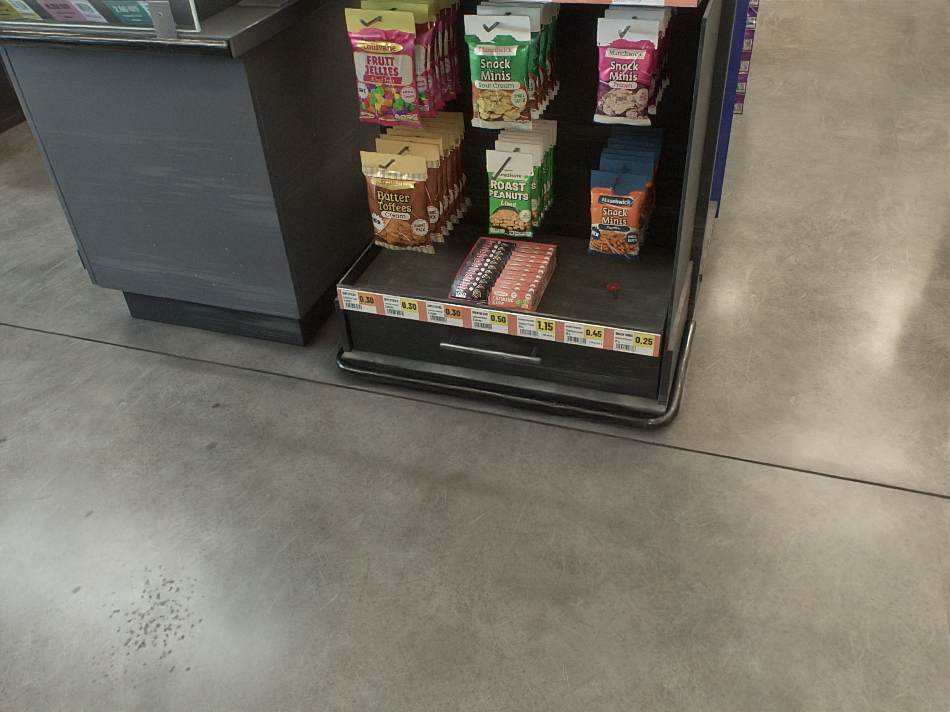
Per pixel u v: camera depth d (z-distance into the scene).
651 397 1.488
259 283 1.658
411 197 1.457
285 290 1.646
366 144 1.844
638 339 1.386
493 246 1.603
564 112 1.554
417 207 1.469
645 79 1.220
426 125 1.565
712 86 1.425
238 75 1.378
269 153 1.476
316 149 1.634
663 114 1.496
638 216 1.355
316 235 1.689
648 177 1.373
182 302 1.797
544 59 1.358
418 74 1.383
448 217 1.601
